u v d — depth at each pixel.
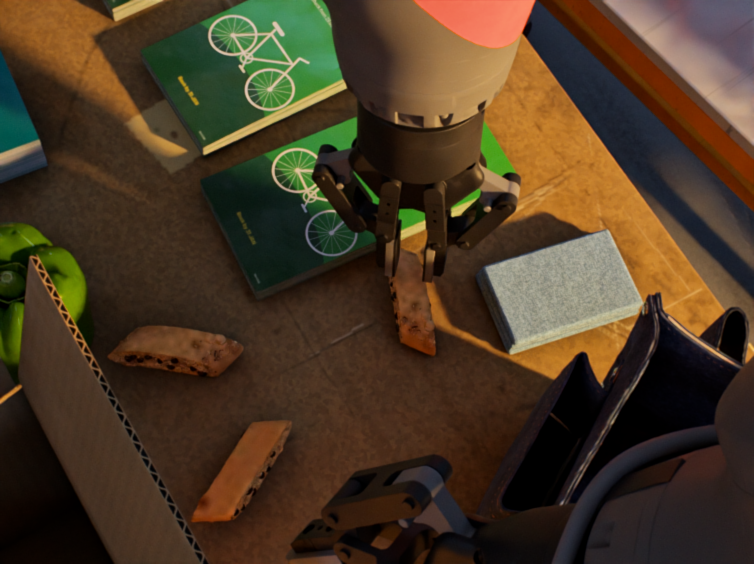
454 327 0.965
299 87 1.028
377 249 0.915
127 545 0.638
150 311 0.961
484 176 0.841
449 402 0.941
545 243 0.996
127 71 1.046
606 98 2.104
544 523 0.519
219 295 0.969
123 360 0.937
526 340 0.942
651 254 0.996
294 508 0.905
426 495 0.536
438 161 0.796
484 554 0.528
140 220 0.992
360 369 0.949
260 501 0.906
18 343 0.850
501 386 0.947
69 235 0.984
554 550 0.502
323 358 0.951
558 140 1.035
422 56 0.704
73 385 0.622
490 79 0.739
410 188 0.854
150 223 0.991
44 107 1.030
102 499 0.647
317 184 0.866
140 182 1.005
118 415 0.582
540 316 0.949
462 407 0.940
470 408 0.939
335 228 0.978
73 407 0.635
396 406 0.938
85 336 0.914
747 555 0.412
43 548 0.882
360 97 0.768
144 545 0.614
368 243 0.974
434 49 0.698
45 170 1.007
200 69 1.032
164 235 0.987
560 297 0.956
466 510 0.908
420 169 0.800
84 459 0.650
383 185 0.844
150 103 1.035
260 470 0.889
